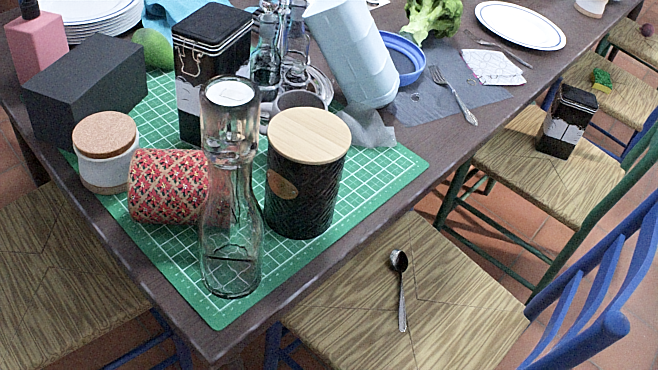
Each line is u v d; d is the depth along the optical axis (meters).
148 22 1.014
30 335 0.802
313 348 0.893
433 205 1.814
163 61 0.882
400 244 1.083
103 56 0.744
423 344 0.916
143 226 0.651
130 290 0.906
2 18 0.992
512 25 1.279
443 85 1.009
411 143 0.860
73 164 0.711
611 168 1.398
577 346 0.465
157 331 1.316
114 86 0.743
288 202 0.624
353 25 0.771
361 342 0.903
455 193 1.442
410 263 1.050
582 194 1.292
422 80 1.010
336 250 0.674
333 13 0.761
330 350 0.883
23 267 0.897
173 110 0.831
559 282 0.888
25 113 0.779
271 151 0.593
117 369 1.217
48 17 0.766
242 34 0.688
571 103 1.259
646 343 1.486
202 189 0.598
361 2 0.795
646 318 1.561
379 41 0.834
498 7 1.326
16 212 0.986
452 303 0.988
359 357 0.880
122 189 0.682
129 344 1.273
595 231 1.836
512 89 1.045
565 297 0.810
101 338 1.270
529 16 1.323
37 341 0.797
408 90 0.976
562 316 0.763
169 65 0.895
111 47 0.765
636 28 2.306
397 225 1.121
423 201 1.822
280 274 0.631
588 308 0.648
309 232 0.666
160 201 0.594
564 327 1.502
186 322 0.566
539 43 1.206
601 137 2.315
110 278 0.917
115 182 0.669
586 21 1.425
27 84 0.668
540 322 1.507
